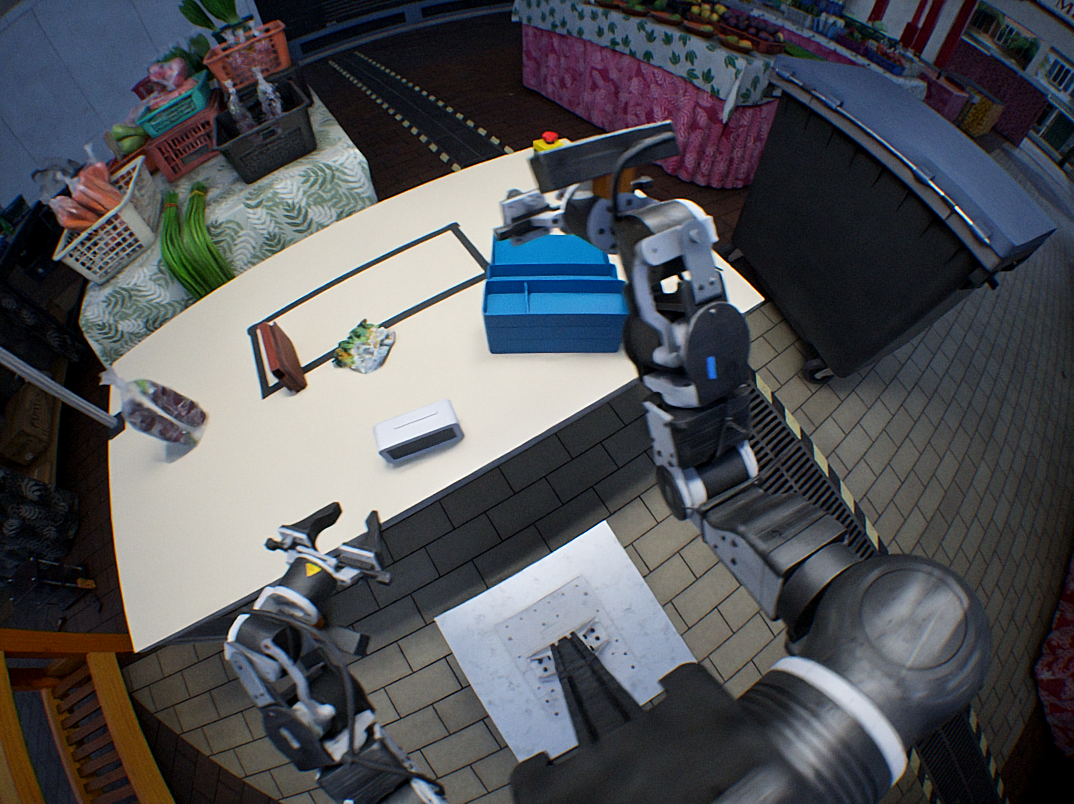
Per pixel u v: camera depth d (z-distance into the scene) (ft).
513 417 2.146
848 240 3.411
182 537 1.867
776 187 4.109
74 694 2.586
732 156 6.192
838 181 3.182
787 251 4.428
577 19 6.252
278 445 2.117
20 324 3.937
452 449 2.078
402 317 2.478
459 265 2.662
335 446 2.105
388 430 1.882
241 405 2.247
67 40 5.369
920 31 14.914
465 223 2.868
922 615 0.392
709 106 5.388
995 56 15.338
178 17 7.833
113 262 2.394
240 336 2.501
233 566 1.804
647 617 2.517
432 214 2.943
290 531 1.306
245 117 2.757
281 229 3.057
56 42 5.082
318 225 3.237
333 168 2.907
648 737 0.516
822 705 0.389
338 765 0.843
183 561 1.803
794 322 4.901
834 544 0.650
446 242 2.778
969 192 1.842
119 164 2.981
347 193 3.171
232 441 2.137
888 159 2.410
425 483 2.001
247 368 2.371
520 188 3.055
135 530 1.874
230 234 2.786
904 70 5.661
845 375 4.277
